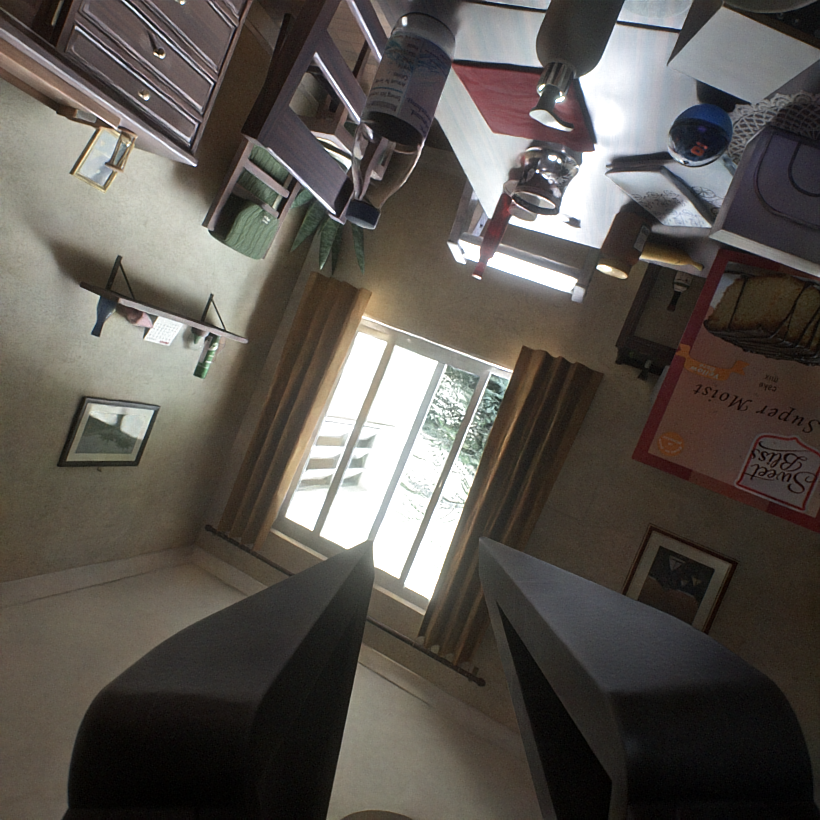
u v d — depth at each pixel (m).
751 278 1.051
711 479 1.040
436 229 3.144
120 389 2.540
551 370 2.837
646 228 1.081
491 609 0.130
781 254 0.709
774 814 0.061
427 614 2.913
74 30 1.488
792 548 2.496
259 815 0.068
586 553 2.757
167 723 0.066
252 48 2.491
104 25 1.549
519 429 2.823
